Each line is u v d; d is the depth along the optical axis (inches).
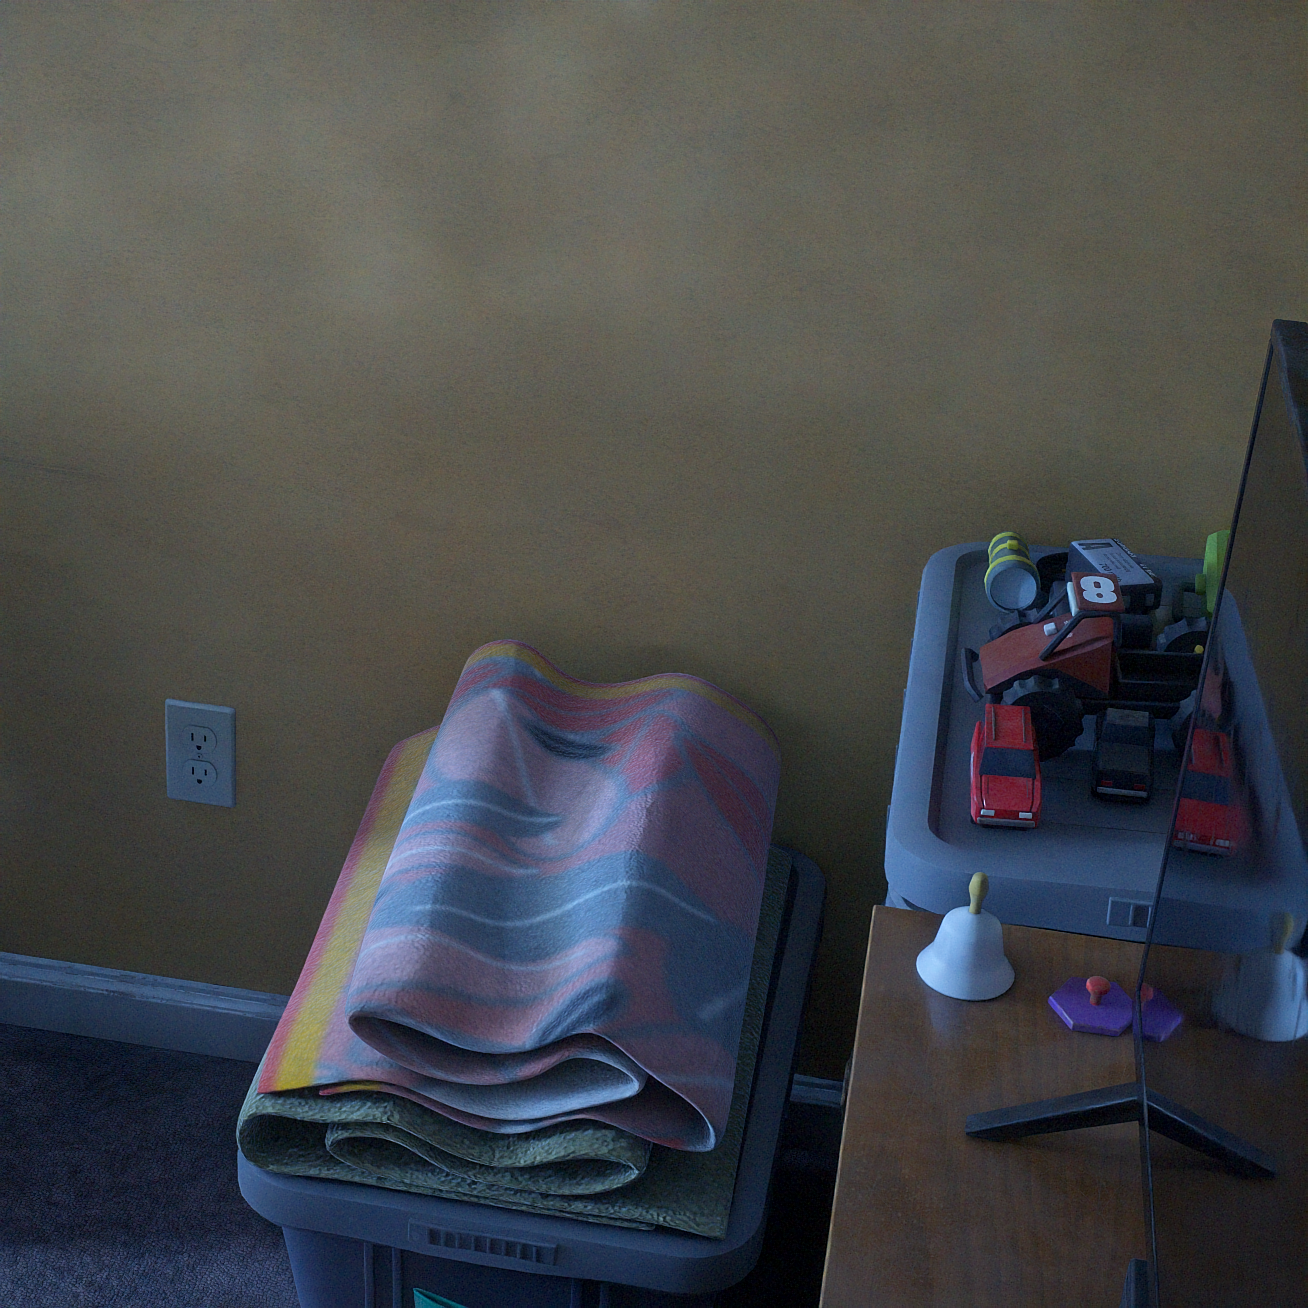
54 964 105.95
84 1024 106.67
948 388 88.26
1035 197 84.59
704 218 86.63
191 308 91.06
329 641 96.83
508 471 92.29
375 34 85.27
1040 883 68.47
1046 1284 54.57
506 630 95.46
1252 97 81.98
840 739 95.57
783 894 93.82
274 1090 78.17
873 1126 58.58
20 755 101.47
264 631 97.04
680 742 88.73
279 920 103.48
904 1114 59.03
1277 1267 39.05
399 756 94.08
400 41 85.25
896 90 83.57
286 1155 79.61
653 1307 80.36
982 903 68.88
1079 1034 62.08
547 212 87.36
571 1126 77.85
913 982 63.38
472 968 77.97
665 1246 77.99
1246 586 50.54
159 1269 95.74
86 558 96.67
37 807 102.57
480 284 88.99
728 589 93.25
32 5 86.55
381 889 81.13
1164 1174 51.56
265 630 97.02
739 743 90.92
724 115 84.82
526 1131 77.74
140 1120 102.79
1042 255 85.50
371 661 96.98
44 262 91.05
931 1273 54.60
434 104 86.12
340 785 99.89
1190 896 52.79
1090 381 87.37
